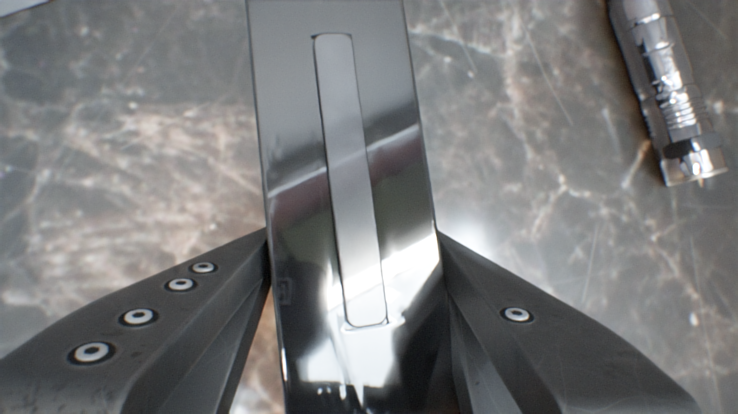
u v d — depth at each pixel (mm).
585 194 231
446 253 120
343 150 118
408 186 121
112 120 199
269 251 113
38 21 200
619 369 71
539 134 232
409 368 113
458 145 224
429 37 230
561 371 70
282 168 116
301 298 112
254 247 113
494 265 109
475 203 220
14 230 185
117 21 206
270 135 117
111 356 67
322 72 120
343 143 118
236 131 207
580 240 226
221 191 202
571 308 90
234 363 105
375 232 116
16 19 199
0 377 62
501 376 84
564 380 68
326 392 109
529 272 219
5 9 195
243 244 114
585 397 65
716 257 237
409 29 229
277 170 116
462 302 107
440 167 220
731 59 260
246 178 204
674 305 229
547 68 239
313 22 124
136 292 86
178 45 209
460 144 224
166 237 195
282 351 109
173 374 75
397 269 117
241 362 110
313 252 114
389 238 118
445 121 224
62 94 197
